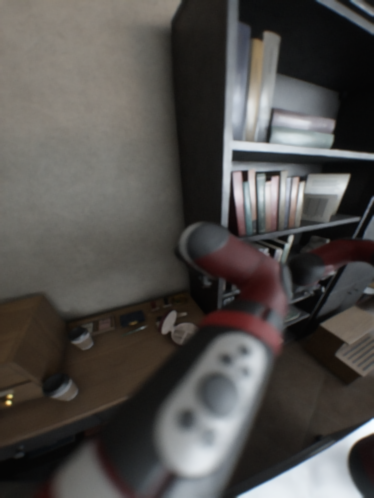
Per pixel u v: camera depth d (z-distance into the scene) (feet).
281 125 1.392
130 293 2.735
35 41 1.120
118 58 1.365
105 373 1.783
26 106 1.305
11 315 1.698
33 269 1.978
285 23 1.146
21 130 1.370
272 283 0.742
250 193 1.618
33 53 1.154
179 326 2.313
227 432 0.346
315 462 1.392
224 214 1.528
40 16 1.050
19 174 1.515
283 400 3.360
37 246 1.878
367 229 2.743
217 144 1.281
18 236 1.756
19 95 1.253
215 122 1.223
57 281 2.166
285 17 1.090
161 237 2.454
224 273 0.876
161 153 1.910
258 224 1.843
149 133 1.765
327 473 1.315
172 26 1.296
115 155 1.748
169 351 2.025
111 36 1.269
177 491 0.260
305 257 1.463
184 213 2.312
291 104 2.106
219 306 2.235
